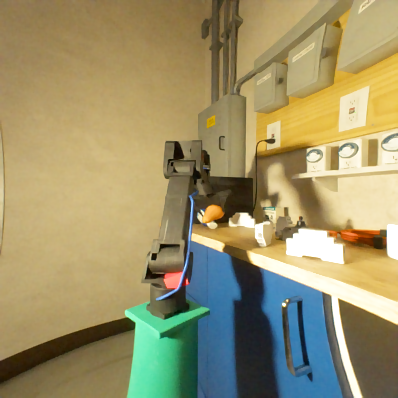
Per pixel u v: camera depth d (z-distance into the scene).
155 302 0.427
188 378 0.417
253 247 0.593
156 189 1.677
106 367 1.332
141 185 1.633
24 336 1.388
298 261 0.473
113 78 1.573
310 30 0.985
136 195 1.618
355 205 0.866
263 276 0.549
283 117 1.135
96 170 1.517
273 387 0.541
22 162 1.365
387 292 0.340
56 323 1.436
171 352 0.402
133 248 1.607
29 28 1.425
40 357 1.420
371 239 0.610
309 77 0.919
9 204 1.341
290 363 0.441
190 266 0.453
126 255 1.588
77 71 1.491
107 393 1.216
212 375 0.749
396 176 0.767
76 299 1.470
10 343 1.372
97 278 1.516
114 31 1.590
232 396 0.666
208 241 0.718
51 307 1.422
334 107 0.922
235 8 1.459
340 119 0.895
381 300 0.327
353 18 0.821
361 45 0.784
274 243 0.645
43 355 1.424
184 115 1.775
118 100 1.582
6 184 1.337
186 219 0.495
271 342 0.533
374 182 0.816
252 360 0.590
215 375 0.734
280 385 0.524
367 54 0.770
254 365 0.585
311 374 0.460
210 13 1.790
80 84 1.494
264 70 1.132
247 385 0.612
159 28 1.710
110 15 1.587
